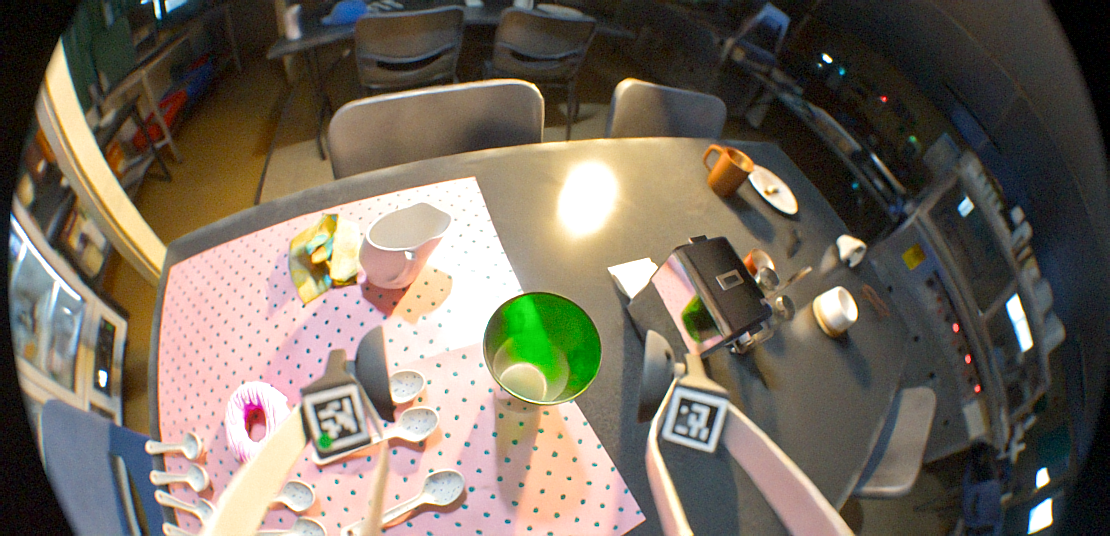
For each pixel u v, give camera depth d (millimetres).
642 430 354
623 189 590
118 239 229
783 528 297
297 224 381
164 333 215
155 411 156
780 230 675
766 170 804
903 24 1332
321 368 296
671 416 96
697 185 669
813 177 2955
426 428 293
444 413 314
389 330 347
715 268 325
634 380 389
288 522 187
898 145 3660
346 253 374
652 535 282
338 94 1759
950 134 2487
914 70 2241
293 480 206
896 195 1288
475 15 1099
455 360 349
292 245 347
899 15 1239
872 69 3524
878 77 3485
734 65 2031
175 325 231
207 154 1193
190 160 1124
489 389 342
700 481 328
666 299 356
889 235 1347
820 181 2981
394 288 373
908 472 304
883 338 588
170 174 972
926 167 3219
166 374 192
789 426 394
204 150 1201
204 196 1049
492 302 402
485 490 279
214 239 321
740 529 294
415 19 876
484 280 416
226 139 1301
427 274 399
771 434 382
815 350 494
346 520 215
